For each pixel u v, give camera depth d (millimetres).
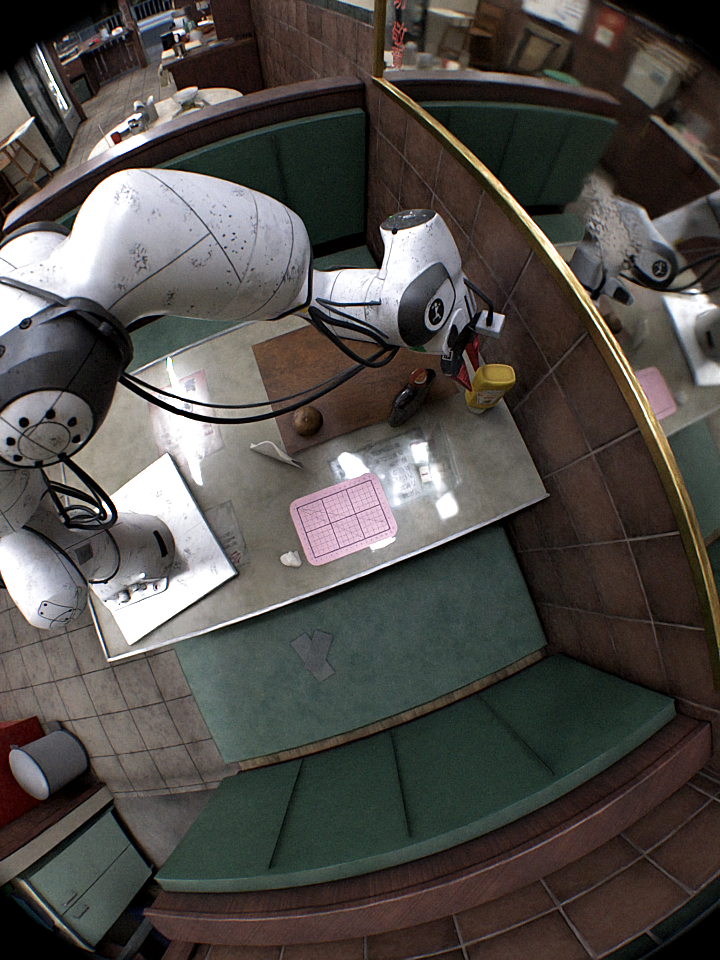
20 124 1286
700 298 272
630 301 371
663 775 371
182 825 1210
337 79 651
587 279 423
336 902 355
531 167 399
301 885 404
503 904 350
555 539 810
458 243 711
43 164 1868
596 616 719
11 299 151
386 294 415
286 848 483
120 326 195
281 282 263
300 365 812
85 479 299
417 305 411
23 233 178
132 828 1179
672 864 247
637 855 316
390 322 425
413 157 683
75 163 2044
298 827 547
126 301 202
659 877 239
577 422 600
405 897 338
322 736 936
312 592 724
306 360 814
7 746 967
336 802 613
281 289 269
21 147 1466
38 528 363
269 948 326
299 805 631
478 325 531
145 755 1280
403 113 607
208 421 410
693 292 277
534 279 546
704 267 248
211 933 299
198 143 678
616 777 419
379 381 808
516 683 879
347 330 478
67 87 1673
